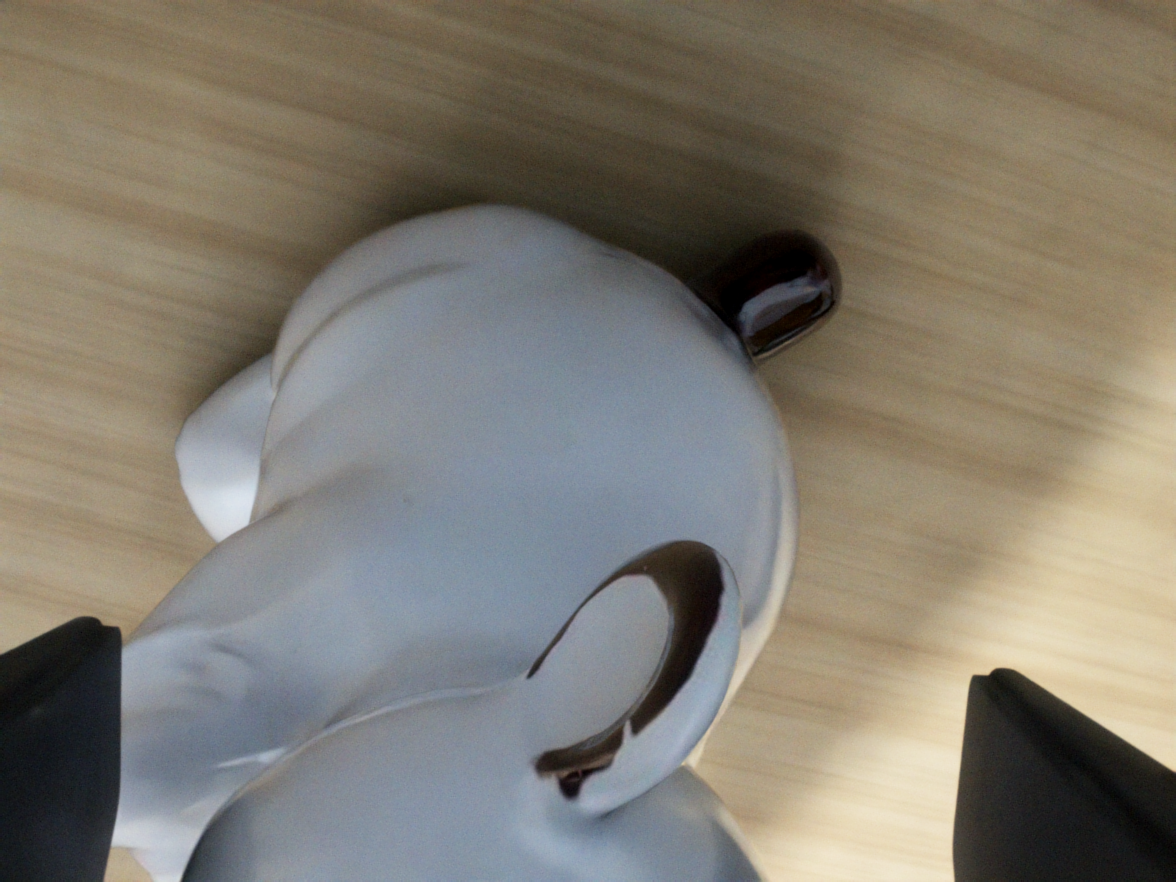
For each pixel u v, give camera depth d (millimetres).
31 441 153
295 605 107
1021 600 168
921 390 157
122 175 143
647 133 145
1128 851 77
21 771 86
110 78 139
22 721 86
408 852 80
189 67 140
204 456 145
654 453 115
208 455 145
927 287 153
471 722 86
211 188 144
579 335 120
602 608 88
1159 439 162
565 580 106
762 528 120
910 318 154
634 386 117
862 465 160
